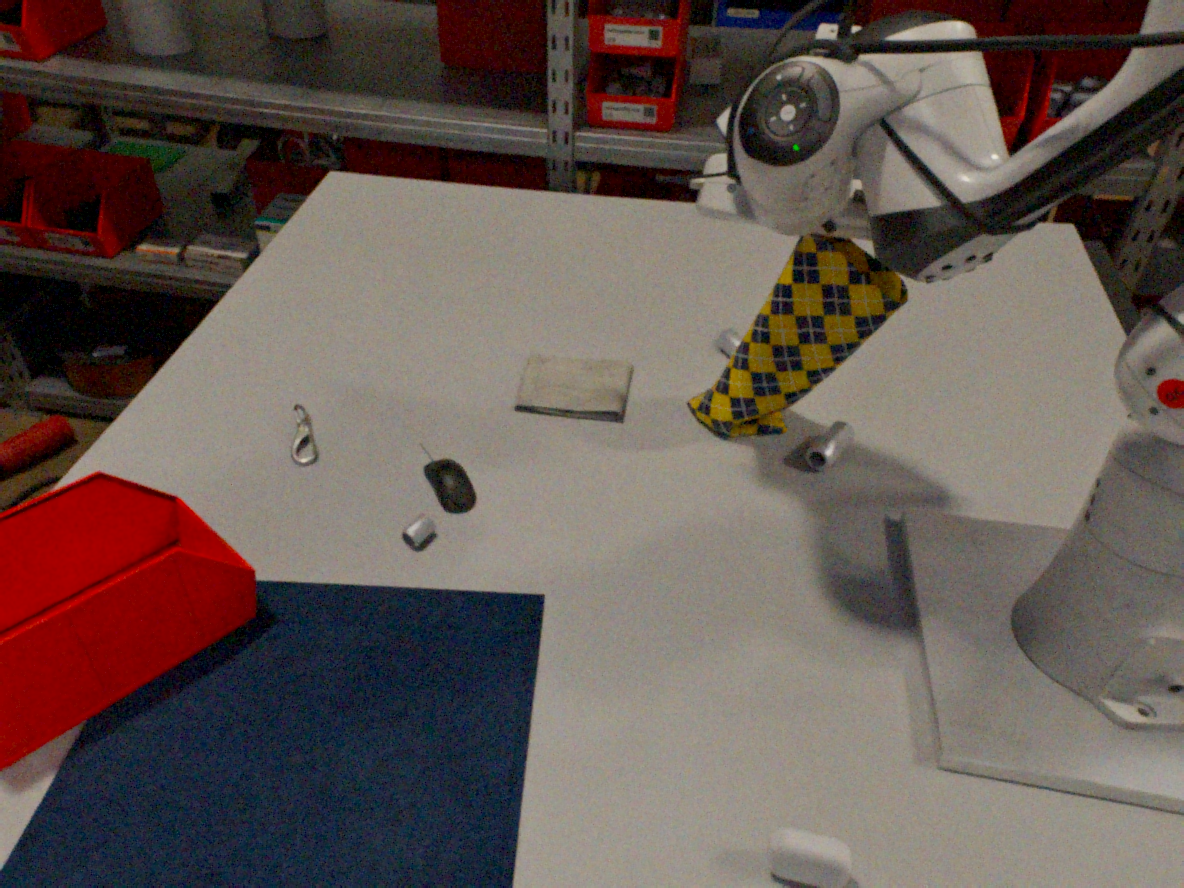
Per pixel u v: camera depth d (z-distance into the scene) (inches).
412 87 73.77
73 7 77.12
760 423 46.96
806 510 43.08
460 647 36.84
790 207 30.42
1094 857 31.41
